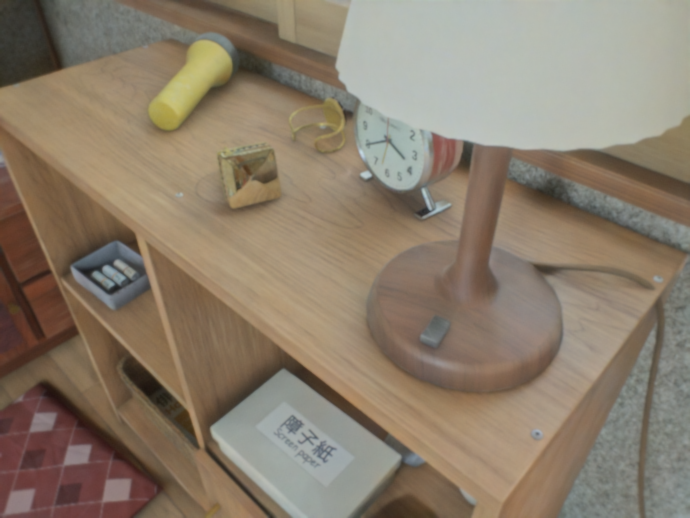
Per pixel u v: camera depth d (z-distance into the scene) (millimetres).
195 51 680
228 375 705
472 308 375
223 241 480
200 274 454
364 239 482
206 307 620
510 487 312
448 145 461
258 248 473
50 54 1313
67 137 622
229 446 680
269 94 706
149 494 1013
